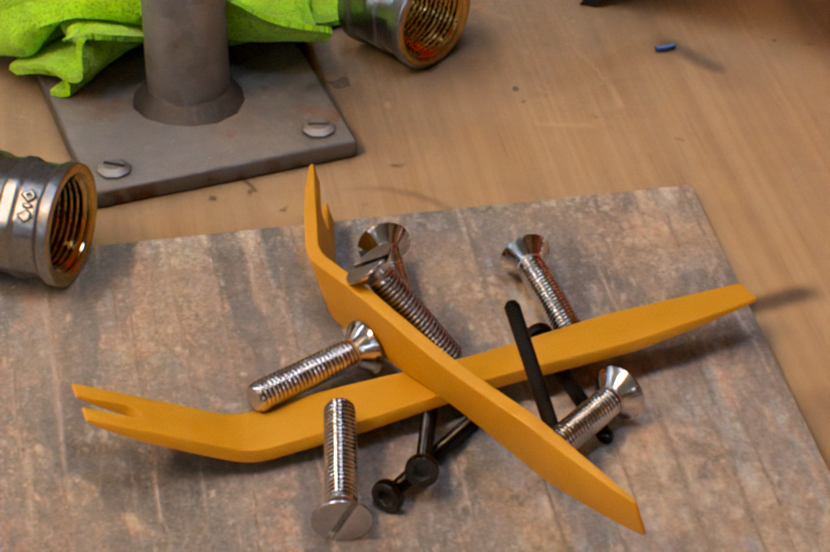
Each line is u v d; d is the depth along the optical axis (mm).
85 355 598
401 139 685
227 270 628
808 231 646
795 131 688
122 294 619
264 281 624
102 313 612
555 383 588
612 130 688
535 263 613
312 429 561
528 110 698
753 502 551
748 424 575
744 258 636
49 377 591
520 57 723
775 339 606
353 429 552
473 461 564
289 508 550
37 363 595
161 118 682
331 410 555
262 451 556
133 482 558
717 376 590
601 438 567
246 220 651
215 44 673
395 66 719
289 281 624
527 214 649
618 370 569
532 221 646
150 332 606
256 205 657
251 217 652
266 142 673
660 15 744
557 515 548
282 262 631
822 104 700
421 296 618
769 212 654
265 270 628
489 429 546
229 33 698
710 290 598
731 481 557
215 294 619
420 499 553
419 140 684
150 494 554
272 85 698
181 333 605
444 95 705
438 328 587
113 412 579
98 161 665
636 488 556
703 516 547
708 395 584
